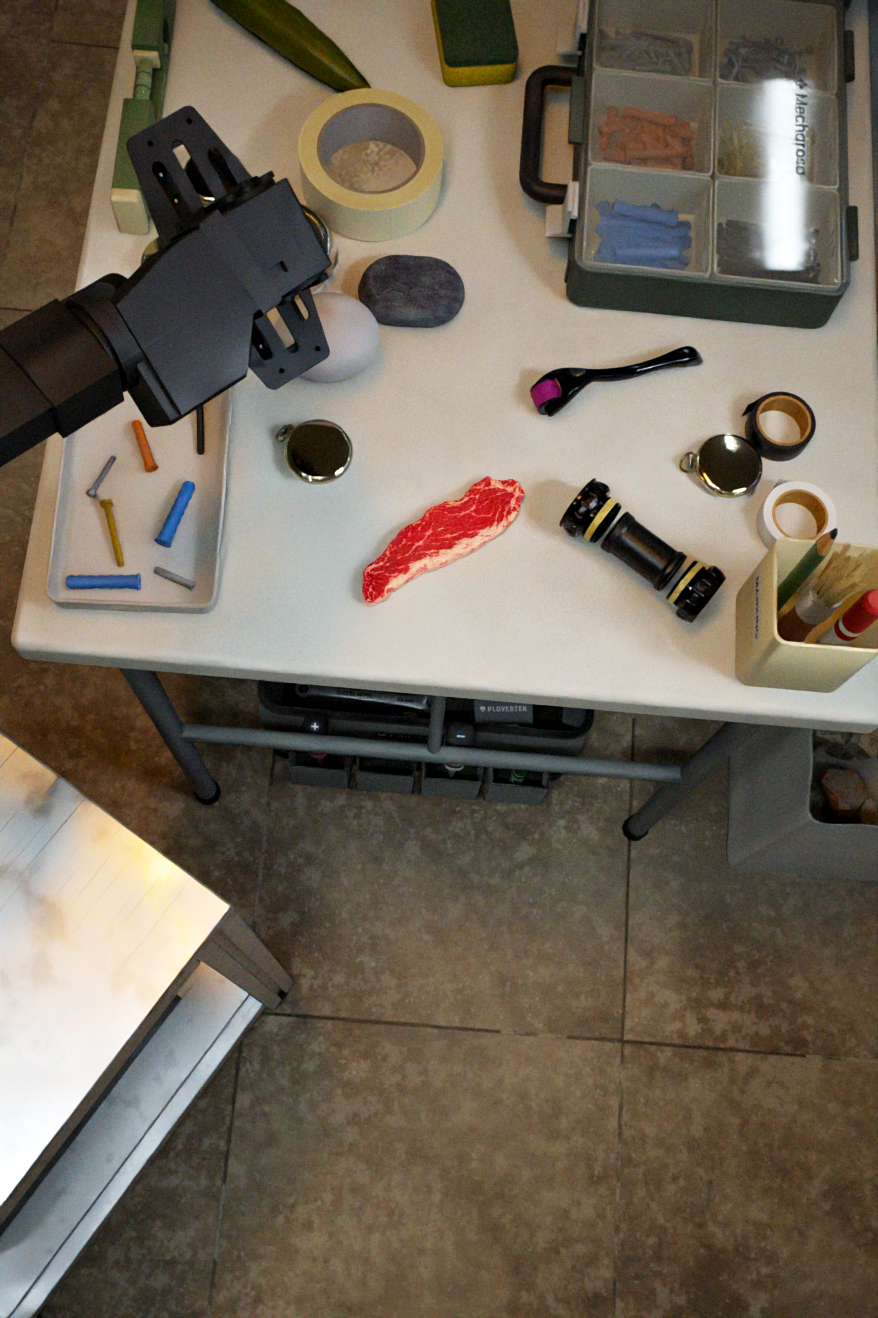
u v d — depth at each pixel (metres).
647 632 0.924
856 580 0.753
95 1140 1.337
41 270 1.796
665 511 0.953
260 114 1.032
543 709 1.647
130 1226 1.453
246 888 1.568
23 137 1.856
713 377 0.987
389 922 1.567
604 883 1.596
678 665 0.918
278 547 0.926
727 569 0.942
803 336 1.002
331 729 1.455
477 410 0.967
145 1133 1.343
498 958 1.562
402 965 1.553
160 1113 1.349
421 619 0.917
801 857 1.517
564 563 0.936
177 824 1.586
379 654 0.908
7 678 1.626
